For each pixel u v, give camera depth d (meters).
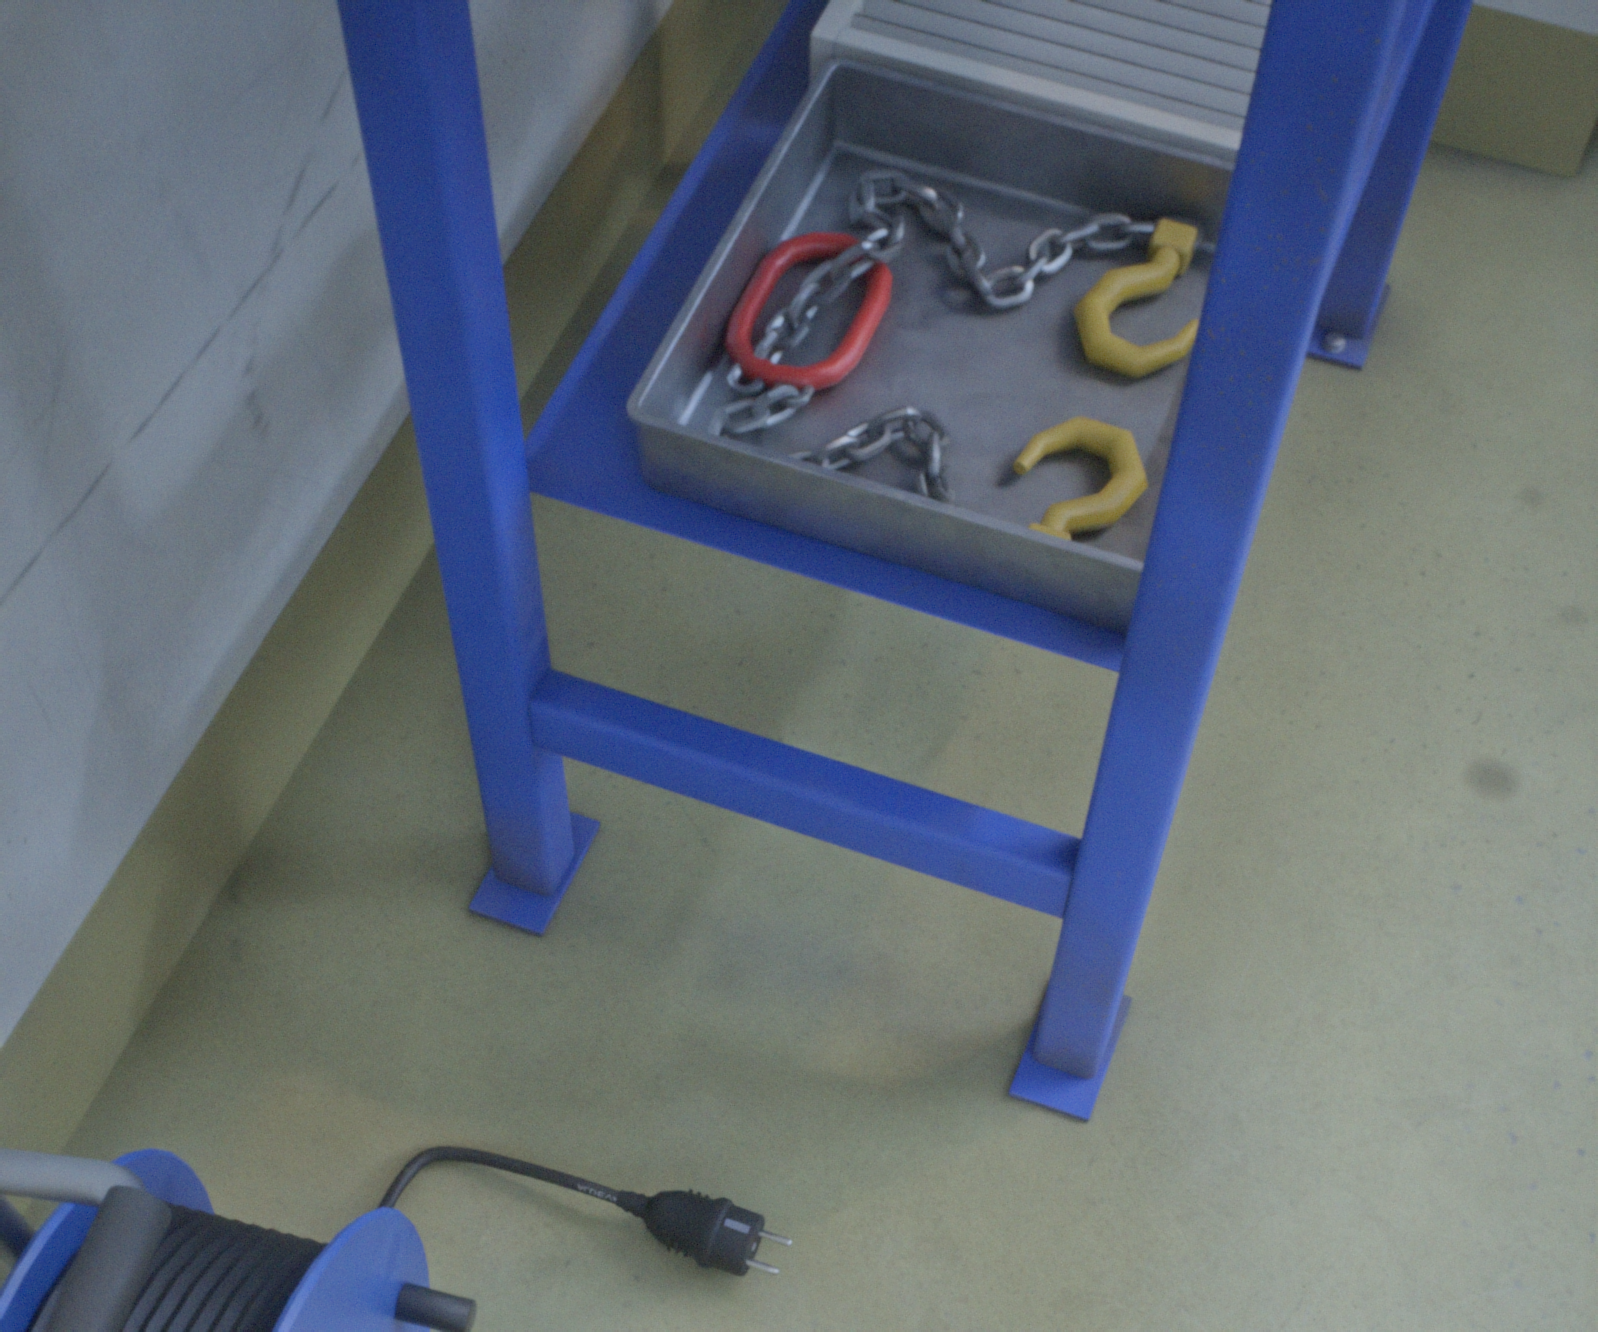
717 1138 1.242
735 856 1.332
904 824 1.126
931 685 1.397
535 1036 1.270
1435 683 1.407
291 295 1.161
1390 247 1.474
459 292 0.914
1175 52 1.163
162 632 1.149
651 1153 1.237
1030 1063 1.264
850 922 1.312
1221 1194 1.233
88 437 1.025
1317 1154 1.246
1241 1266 1.212
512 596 1.082
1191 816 1.354
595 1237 1.212
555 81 1.391
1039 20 1.175
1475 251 1.595
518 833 1.259
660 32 1.526
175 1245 0.903
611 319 1.119
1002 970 1.299
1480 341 1.552
